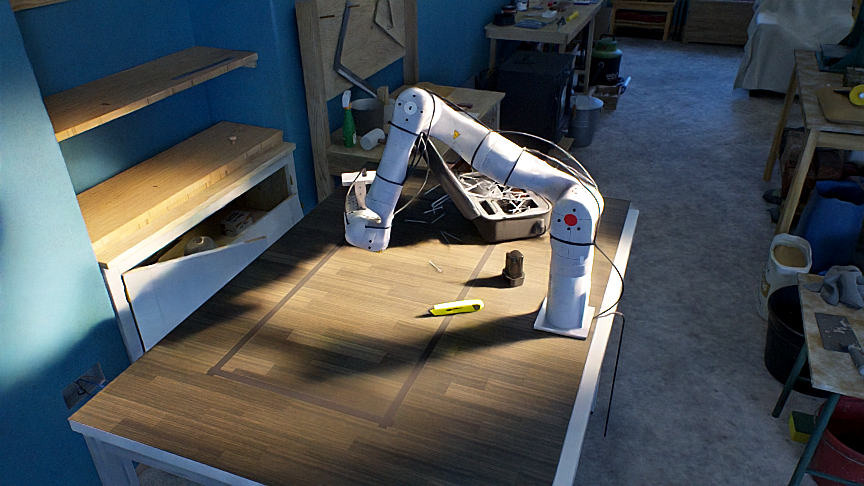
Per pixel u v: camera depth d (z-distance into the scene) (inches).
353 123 108.47
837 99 115.06
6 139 63.39
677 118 205.24
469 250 72.06
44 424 73.62
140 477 89.51
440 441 48.73
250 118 108.13
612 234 74.62
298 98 106.82
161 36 98.57
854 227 123.31
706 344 111.79
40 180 67.38
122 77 90.34
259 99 105.50
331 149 108.86
